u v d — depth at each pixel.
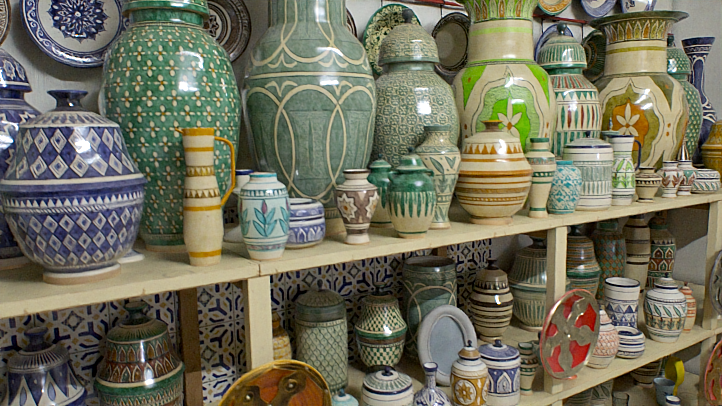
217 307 1.660
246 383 1.087
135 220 1.032
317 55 1.287
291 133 1.301
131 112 1.139
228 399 1.066
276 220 1.127
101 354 1.496
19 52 1.339
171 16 1.190
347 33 1.364
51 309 0.927
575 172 1.648
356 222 1.277
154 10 1.180
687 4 2.753
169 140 1.154
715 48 2.665
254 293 1.125
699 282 2.820
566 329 1.650
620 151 1.816
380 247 1.279
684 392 2.680
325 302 1.658
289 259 1.157
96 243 0.969
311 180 1.340
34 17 1.283
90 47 1.379
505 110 1.647
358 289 1.929
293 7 1.327
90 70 1.424
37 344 1.297
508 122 1.654
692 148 2.338
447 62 2.011
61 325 1.437
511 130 1.660
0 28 1.251
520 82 1.654
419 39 1.558
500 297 2.055
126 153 1.034
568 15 2.393
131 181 0.998
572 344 1.679
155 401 1.376
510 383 1.580
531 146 1.620
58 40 1.337
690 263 2.849
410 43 1.553
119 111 1.147
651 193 1.891
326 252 1.217
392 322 1.792
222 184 1.264
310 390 1.180
